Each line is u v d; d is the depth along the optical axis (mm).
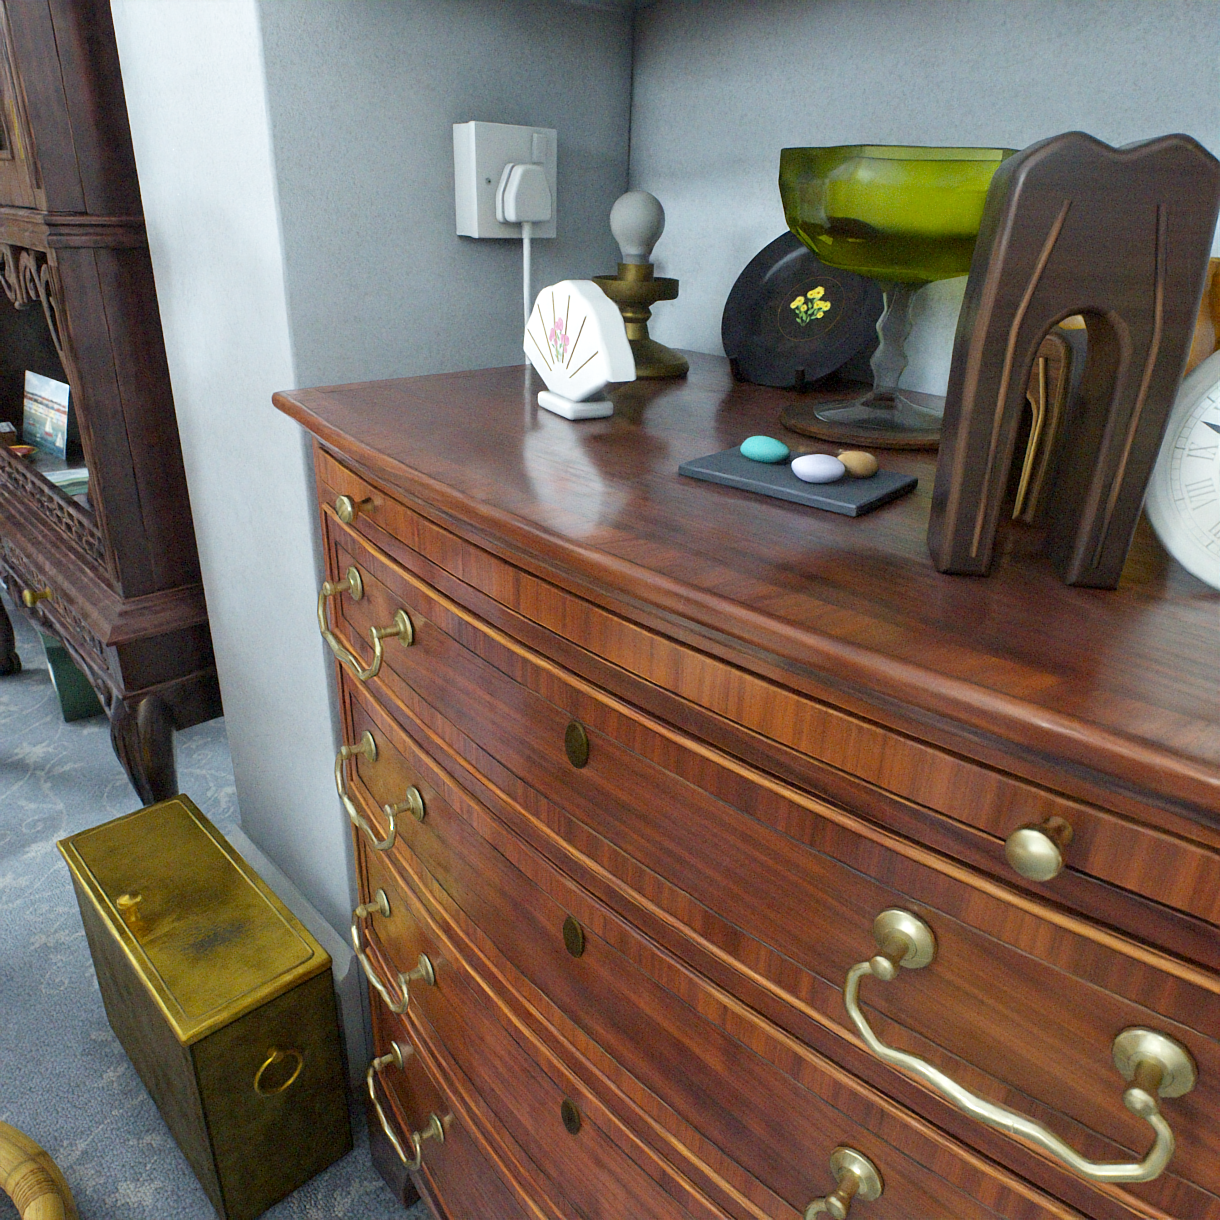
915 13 683
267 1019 849
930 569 376
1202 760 250
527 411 625
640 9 863
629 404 658
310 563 825
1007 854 287
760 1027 410
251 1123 876
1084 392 365
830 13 730
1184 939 282
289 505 826
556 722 462
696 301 903
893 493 462
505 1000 592
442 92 764
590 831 463
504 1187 668
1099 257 316
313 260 735
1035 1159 339
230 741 1138
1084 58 612
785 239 768
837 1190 386
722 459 502
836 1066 390
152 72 804
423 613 549
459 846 587
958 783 312
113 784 1586
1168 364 324
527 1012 568
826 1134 405
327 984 890
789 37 761
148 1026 911
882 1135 383
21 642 2058
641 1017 476
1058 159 307
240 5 664
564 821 480
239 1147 876
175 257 873
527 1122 608
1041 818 297
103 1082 1061
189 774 1620
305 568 836
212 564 1019
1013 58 643
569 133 860
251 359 806
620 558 375
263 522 881
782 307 762
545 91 829
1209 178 301
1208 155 299
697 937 424
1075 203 311
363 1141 1006
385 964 792
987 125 666
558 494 453
